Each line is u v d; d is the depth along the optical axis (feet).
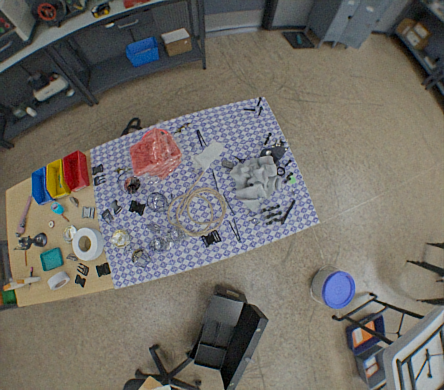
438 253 5.158
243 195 2.811
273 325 4.689
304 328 4.665
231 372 3.527
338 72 6.746
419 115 6.561
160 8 5.022
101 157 2.978
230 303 4.017
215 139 3.082
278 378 4.301
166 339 4.524
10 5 2.311
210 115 3.181
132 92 6.186
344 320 4.702
